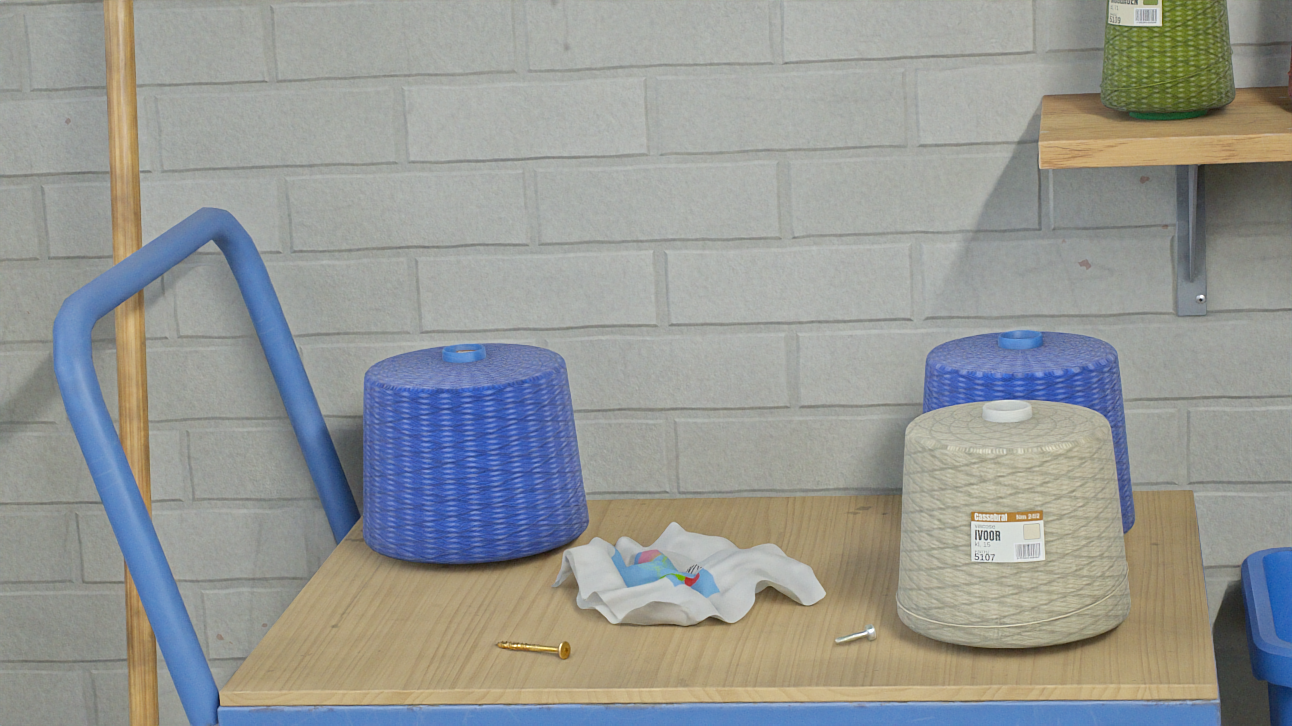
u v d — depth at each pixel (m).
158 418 2.746
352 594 2.455
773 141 2.611
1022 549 2.182
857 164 2.606
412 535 2.482
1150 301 2.599
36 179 2.709
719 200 2.630
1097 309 2.607
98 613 2.799
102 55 2.675
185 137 2.682
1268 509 2.627
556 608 2.389
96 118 2.689
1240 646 2.659
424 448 2.464
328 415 2.724
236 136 2.675
